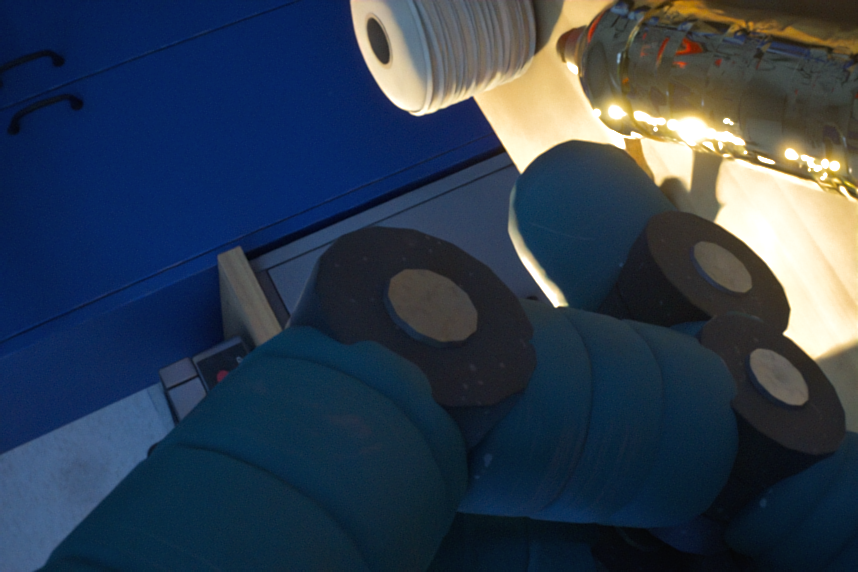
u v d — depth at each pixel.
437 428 0.064
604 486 0.075
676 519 0.081
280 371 0.062
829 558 0.081
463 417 0.066
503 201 1.631
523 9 0.456
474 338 0.070
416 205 1.606
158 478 0.053
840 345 0.367
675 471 0.077
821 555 0.081
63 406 1.704
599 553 0.093
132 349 1.634
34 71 1.566
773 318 0.111
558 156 0.124
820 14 0.309
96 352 1.561
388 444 0.060
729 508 0.084
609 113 0.348
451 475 0.065
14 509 1.731
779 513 0.081
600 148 0.124
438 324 0.069
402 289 0.070
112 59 1.600
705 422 0.078
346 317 0.066
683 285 0.108
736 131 0.290
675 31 0.313
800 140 0.266
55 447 1.788
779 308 0.113
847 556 0.080
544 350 0.073
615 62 0.333
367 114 1.646
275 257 1.523
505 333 0.072
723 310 0.108
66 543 0.051
